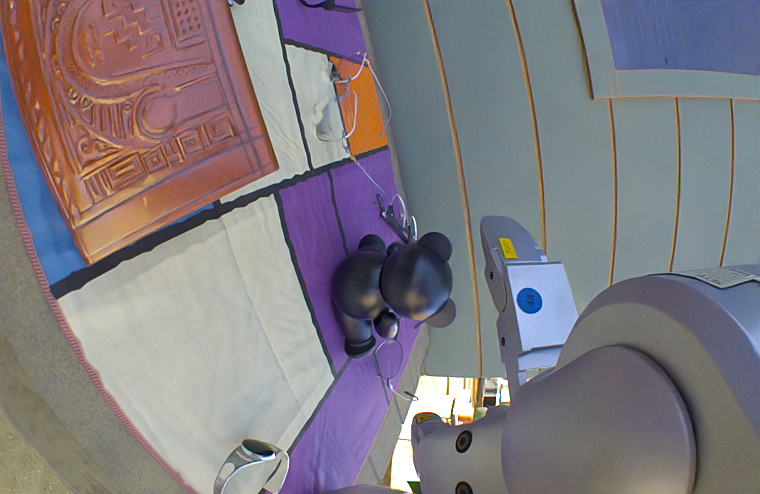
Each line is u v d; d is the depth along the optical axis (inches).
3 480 10.50
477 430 3.51
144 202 3.75
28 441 2.22
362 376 12.61
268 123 8.42
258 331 7.56
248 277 7.45
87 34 2.56
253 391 7.08
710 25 23.15
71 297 3.49
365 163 14.21
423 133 18.49
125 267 4.50
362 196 14.02
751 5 12.54
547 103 15.27
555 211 17.38
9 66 2.06
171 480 4.42
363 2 16.29
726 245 13.12
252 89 4.29
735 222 12.37
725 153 11.47
